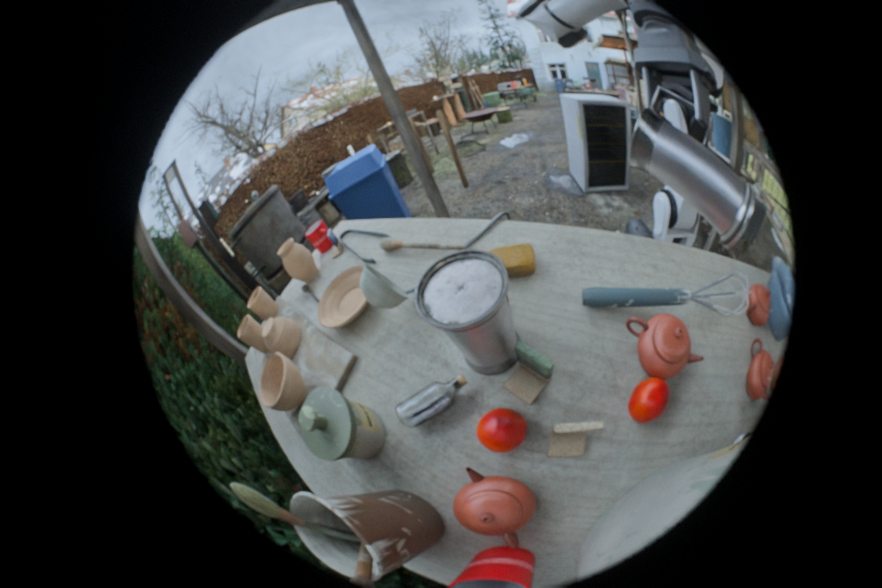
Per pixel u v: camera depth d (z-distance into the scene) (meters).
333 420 0.192
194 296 0.509
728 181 0.064
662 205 0.487
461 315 0.179
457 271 0.213
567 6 0.094
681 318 0.209
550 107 4.792
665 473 0.069
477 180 2.347
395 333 0.364
